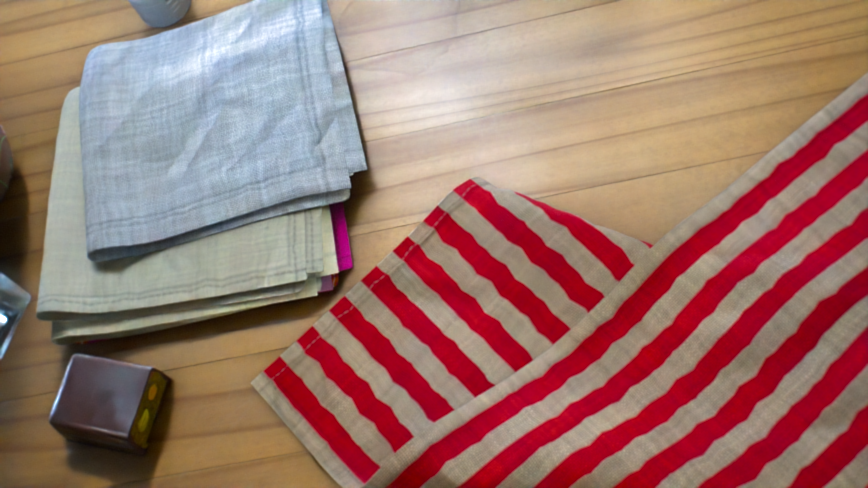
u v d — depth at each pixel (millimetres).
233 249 510
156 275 513
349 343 491
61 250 519
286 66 543
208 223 514
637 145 504
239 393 494
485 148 520
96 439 486
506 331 476
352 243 514
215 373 500
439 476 442
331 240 507
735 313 453
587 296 473
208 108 541
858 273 452
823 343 438
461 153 522
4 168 548
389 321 491
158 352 511
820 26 511
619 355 461
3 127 586
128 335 511
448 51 548
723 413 439
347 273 508
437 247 500
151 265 515
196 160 530
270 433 483
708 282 461
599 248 475
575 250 477
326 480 468
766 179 482
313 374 488
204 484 479
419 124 533
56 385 515
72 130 552
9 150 557
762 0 523
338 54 545
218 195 519
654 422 441
